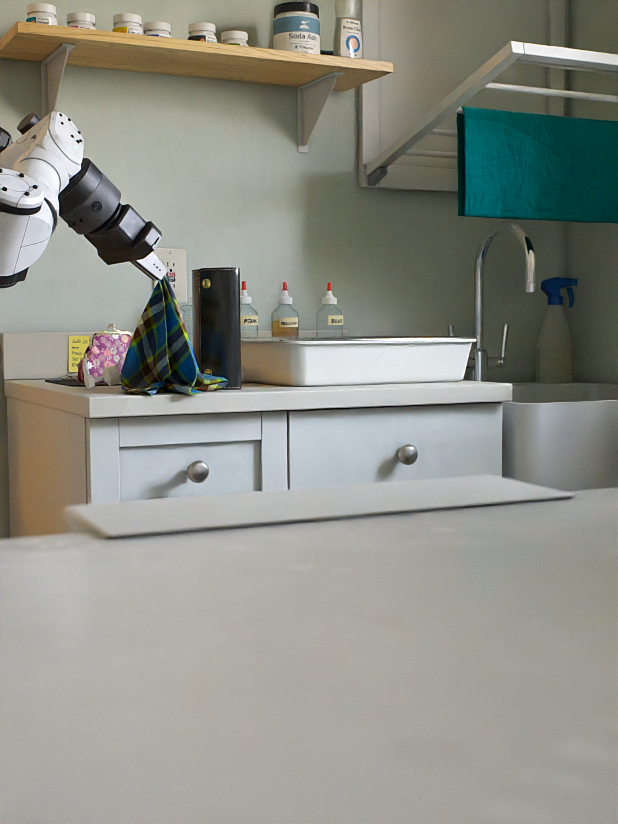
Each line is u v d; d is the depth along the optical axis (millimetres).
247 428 1765
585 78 2659
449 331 2534
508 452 2015
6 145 1981
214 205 2347
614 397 2581
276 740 196
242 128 2363
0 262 1370
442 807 168
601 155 2366
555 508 441
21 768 184
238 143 2361
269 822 163
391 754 189
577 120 2338
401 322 2560
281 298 2308
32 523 2011
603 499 467
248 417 1765
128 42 2033
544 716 207
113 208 1634
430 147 2555
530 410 1971
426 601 293
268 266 2409
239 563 342
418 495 469
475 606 288
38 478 1955
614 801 170
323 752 190
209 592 305
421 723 204
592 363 2675
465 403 1948
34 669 237
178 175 2309
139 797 172
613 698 217
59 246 2214
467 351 2016
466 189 2227
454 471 1937
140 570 333
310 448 1815
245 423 1763
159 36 2137
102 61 2166
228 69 2239
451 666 237
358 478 1857
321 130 2442
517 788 175
